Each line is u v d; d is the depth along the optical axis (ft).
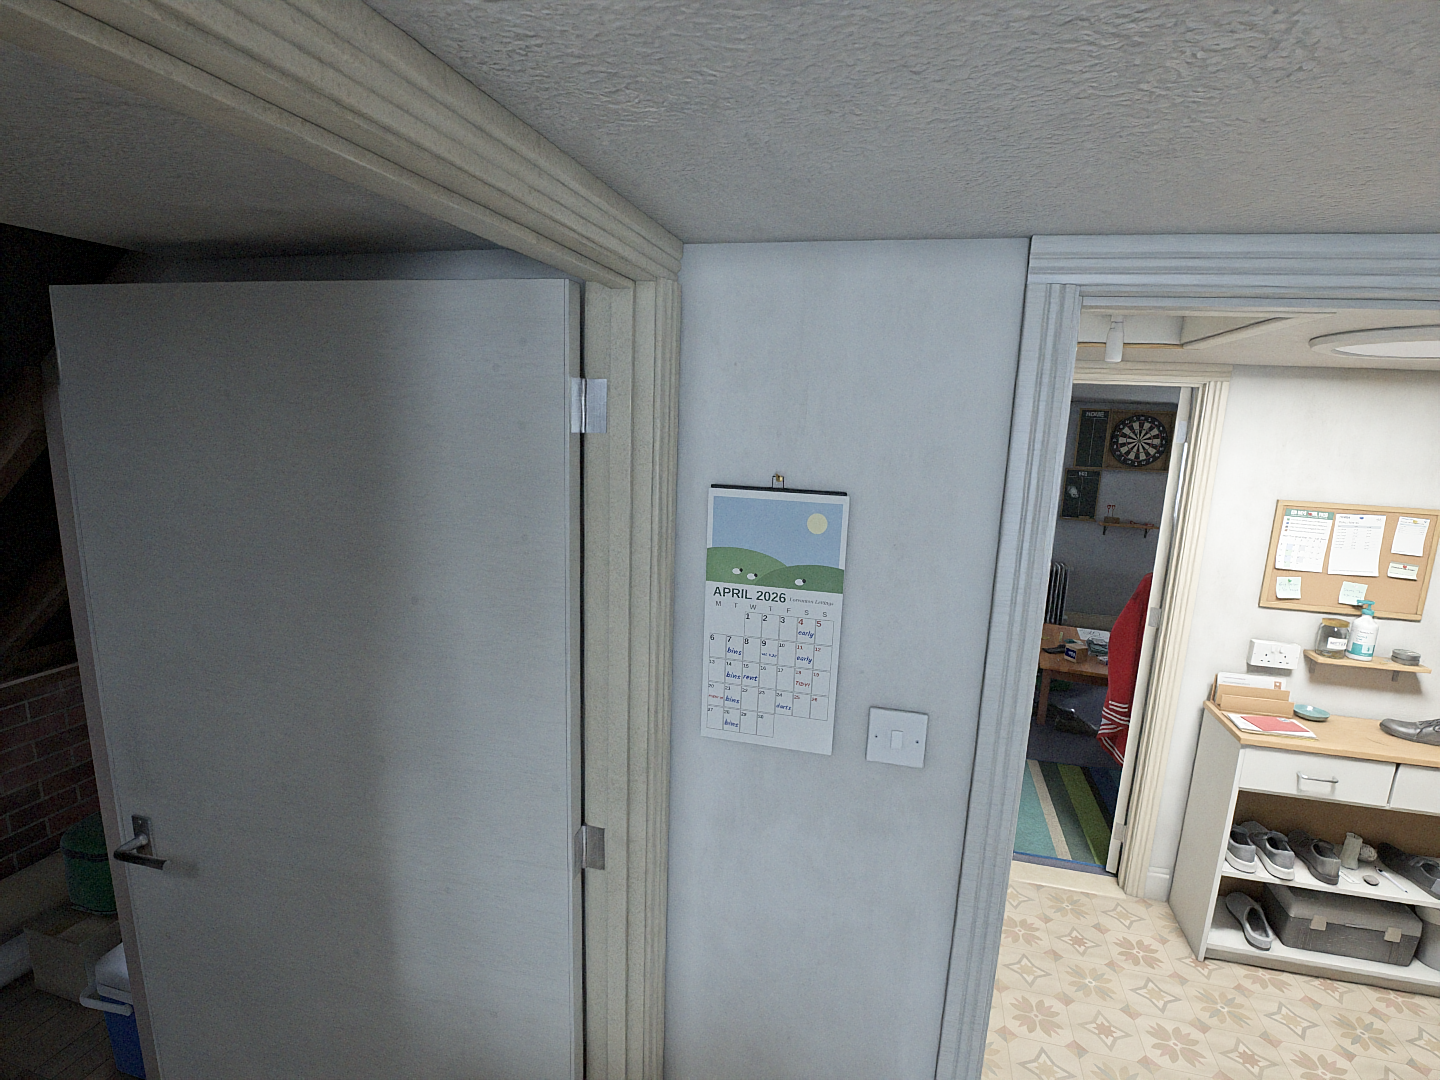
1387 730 7.640
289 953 4.196
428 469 3.427
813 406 3.352
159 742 4.107
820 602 3.472
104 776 5.105
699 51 1.554
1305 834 8.283
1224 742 7.923
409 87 1.543
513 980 3.882
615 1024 3.913
